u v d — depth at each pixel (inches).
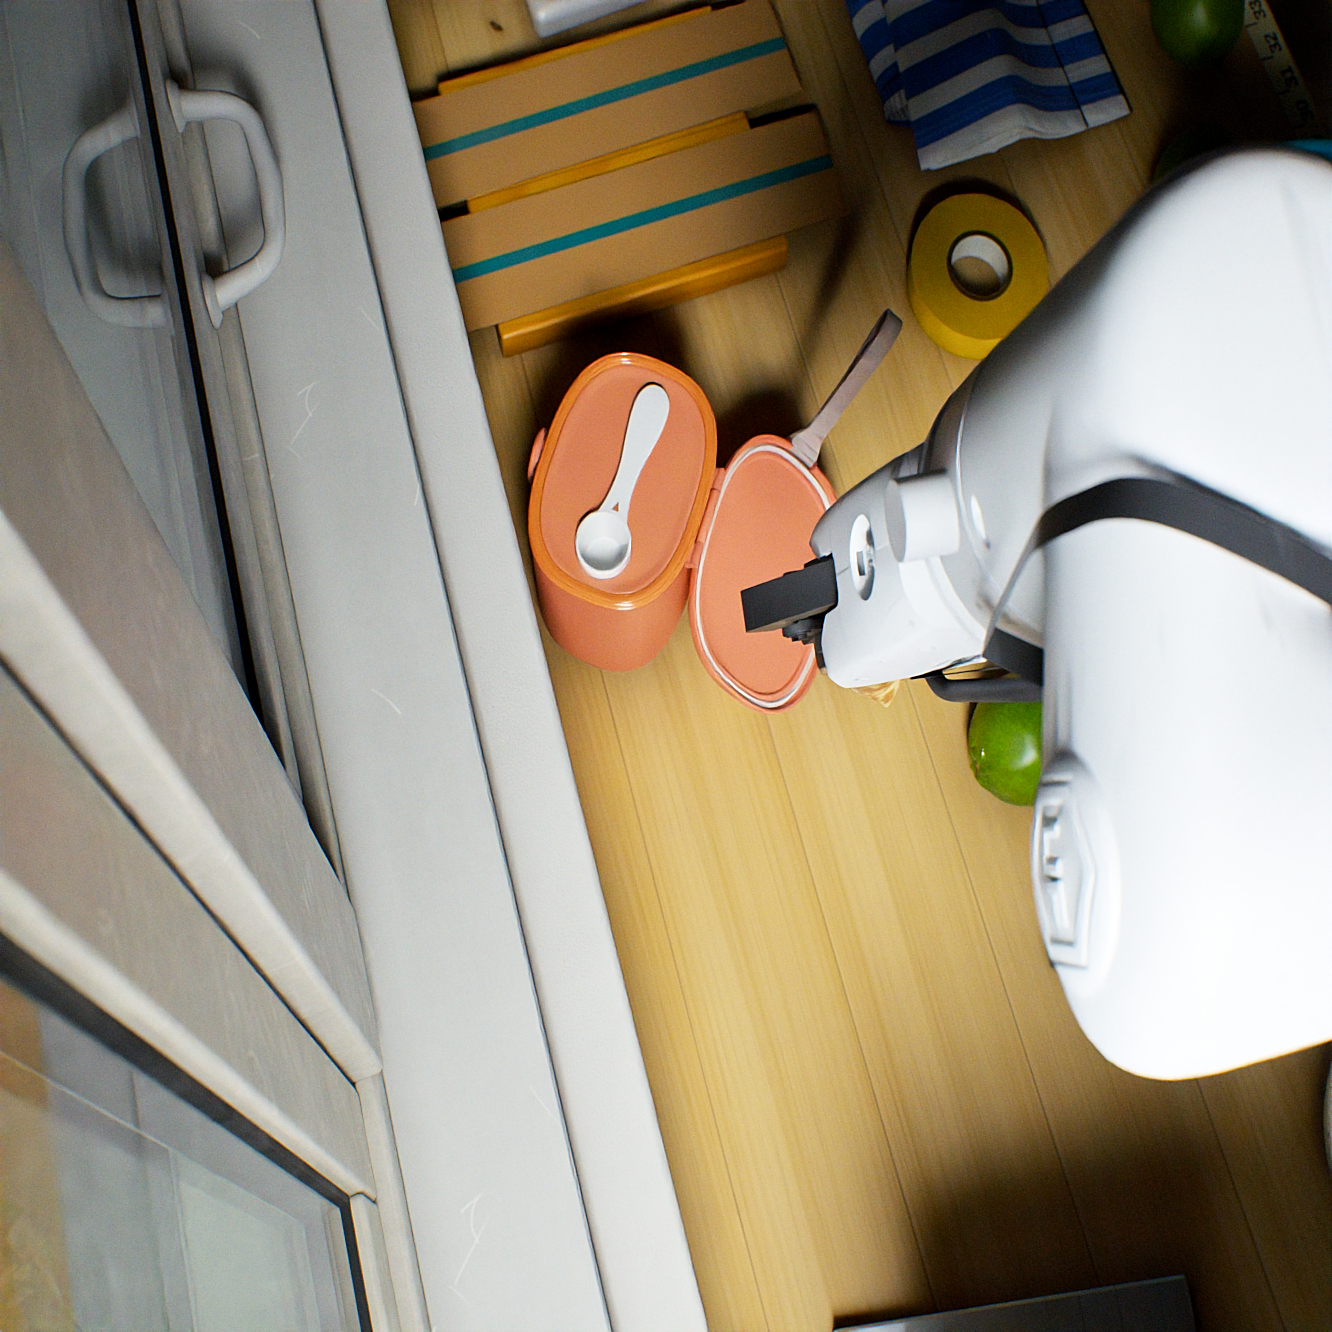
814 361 37.92
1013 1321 30.19
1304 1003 11.17
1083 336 11.98
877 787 34.38
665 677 35.02
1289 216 11.44
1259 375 11.27
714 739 34.59
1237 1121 32.31
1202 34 39.62
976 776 33.47
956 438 15.37
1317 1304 31.19
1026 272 38.14
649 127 38.90
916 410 37.59
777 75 39.61
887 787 34.39
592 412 32.65
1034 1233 31.40
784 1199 31.41
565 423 32.47
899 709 35.01
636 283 37.41
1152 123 40.75
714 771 34.34
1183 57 40.28
